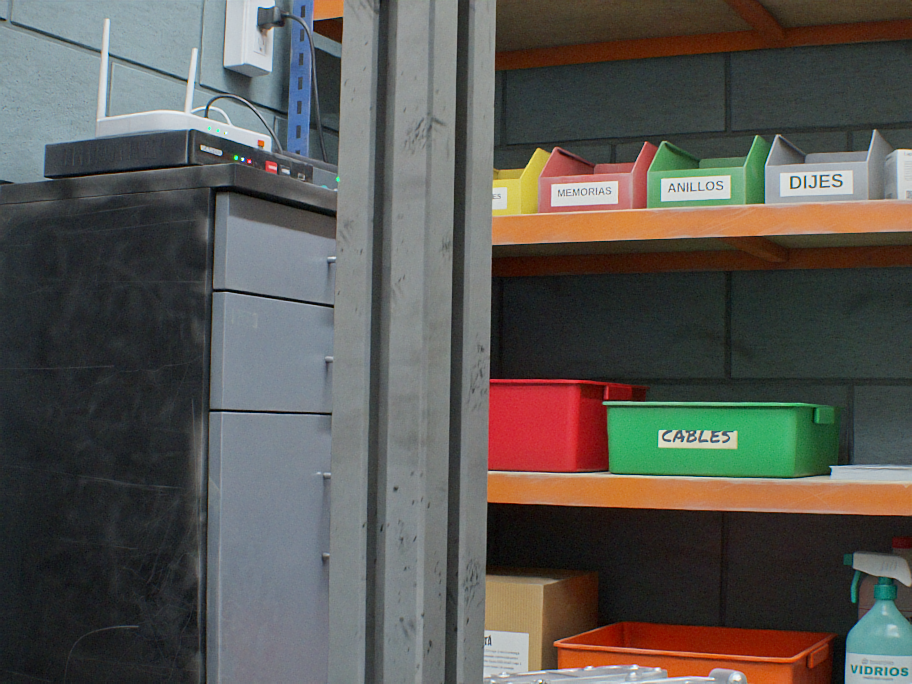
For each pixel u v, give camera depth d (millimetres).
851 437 2294
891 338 2270
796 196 1954
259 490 1672
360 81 519
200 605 1600
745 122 2394
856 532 2277
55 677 1685
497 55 2586
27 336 1728
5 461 1734
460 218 521
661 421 2031
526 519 2524
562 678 1539
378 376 515
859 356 2291
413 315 500
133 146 1679
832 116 2330
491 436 2144
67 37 1872
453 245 522
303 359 1757
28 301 1731
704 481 1960
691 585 2390
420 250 500
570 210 2095
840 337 2306
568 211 2096
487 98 530
